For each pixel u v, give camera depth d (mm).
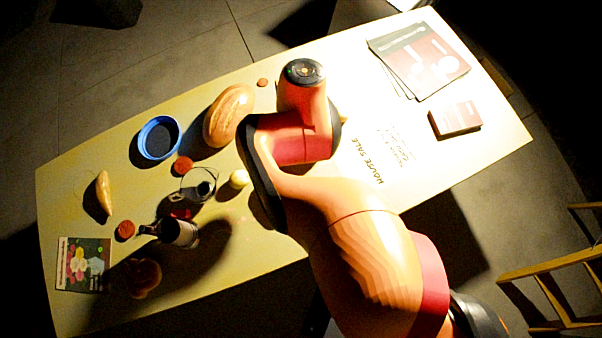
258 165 400
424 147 971
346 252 251
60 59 2364
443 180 925
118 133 1090
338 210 289
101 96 2120
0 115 2219
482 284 1440
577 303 1301
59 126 2065
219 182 984
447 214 1604
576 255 975
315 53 1142
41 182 1045
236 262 887
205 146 1035
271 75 1120
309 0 2282
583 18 2078
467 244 1531
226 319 1497
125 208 976
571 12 2097
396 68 1078
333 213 290
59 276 893
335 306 238
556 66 1888
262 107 1072
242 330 1470
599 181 1533
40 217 988
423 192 917
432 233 1575
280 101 533
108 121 2024
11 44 2630
